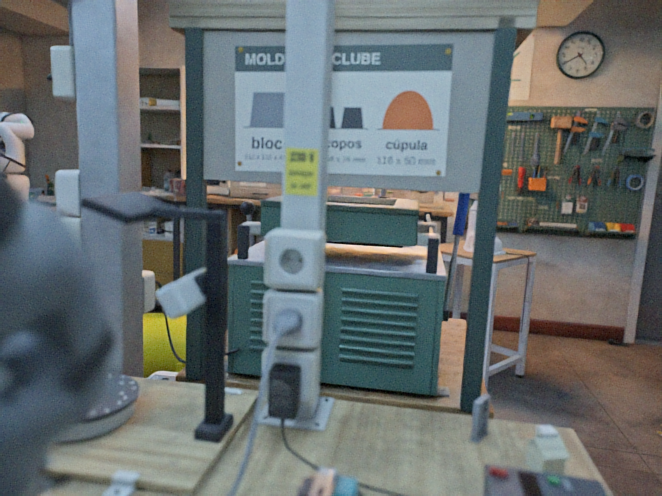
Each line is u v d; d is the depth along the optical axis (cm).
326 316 106.0
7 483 32.8
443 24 91.1
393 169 96.8
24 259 30.6
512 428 85.6
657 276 366.9
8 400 31.4
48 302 32.7
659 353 348.2
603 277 362.5
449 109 93.6
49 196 384.5
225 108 100.4
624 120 341.3
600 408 263.5
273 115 99.0
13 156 291.0
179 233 341.9
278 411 76.0
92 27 91.5
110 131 93.9
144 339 241.1
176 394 89.6
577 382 293.8
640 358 337.0
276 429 81.8
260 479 69.1
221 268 72.7
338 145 97.8
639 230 353.0
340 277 104.2
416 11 91.5
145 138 401.9
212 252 72.5
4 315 29.8
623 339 366.0
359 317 104.8
